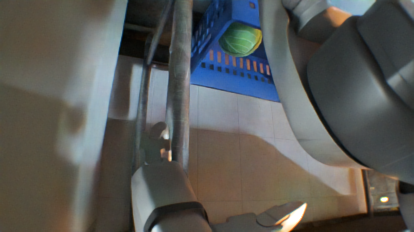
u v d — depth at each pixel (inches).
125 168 34.39
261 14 8.77
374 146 4.62
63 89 9.15
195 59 30.20
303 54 6.79
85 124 9.90
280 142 47.21
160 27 30.49
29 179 7.52
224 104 45.12
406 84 3.78
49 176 7.89
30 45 9.09
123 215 31.94
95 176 19.90
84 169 10.83
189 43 16.95
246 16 23.31
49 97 8.79
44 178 7.76
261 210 40.50
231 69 38.24
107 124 35.53
